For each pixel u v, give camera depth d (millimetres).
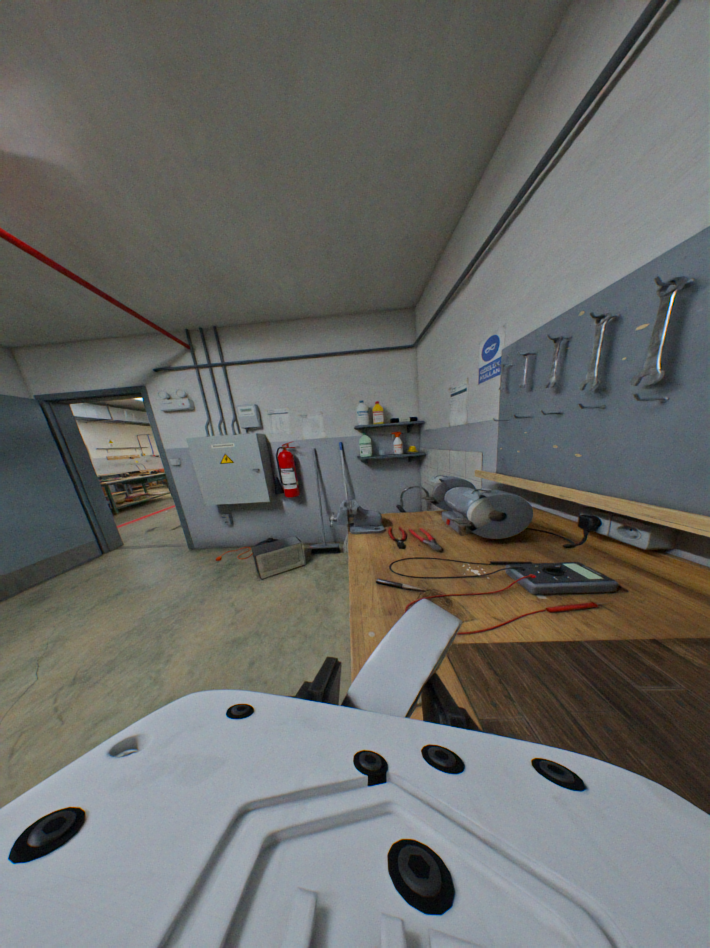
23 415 1904
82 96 634
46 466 2013
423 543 717
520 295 785
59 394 2032
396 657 85
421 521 906
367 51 593
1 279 1233
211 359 1920
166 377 1968
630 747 233
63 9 510
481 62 624
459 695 292
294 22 546
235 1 515
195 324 1795
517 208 758
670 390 433
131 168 799
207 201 921
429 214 1041
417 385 1911
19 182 816
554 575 473
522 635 372
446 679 313
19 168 778
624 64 467
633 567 525
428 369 1648
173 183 852
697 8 375
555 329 643
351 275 1387
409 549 685
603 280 544
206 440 1871
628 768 219
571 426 629
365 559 645
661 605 412
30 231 990
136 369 1961
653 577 487
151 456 7455
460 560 606
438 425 1584
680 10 392
